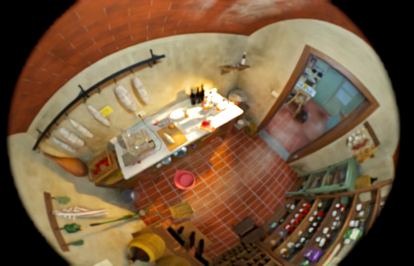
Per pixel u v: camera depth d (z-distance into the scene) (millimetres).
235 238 1161
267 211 1403
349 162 562
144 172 1306
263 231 930
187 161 1998
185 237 1167
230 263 663
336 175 711
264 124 1981
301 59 710
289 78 1023
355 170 437
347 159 638
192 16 442
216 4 317
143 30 423
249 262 527
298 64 788
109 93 742
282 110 2787
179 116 1428
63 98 396
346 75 345
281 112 2737
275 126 2444
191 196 1640
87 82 506
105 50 399
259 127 2132
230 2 290
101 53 400
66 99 428
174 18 414
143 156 1050
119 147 1176
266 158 1993
